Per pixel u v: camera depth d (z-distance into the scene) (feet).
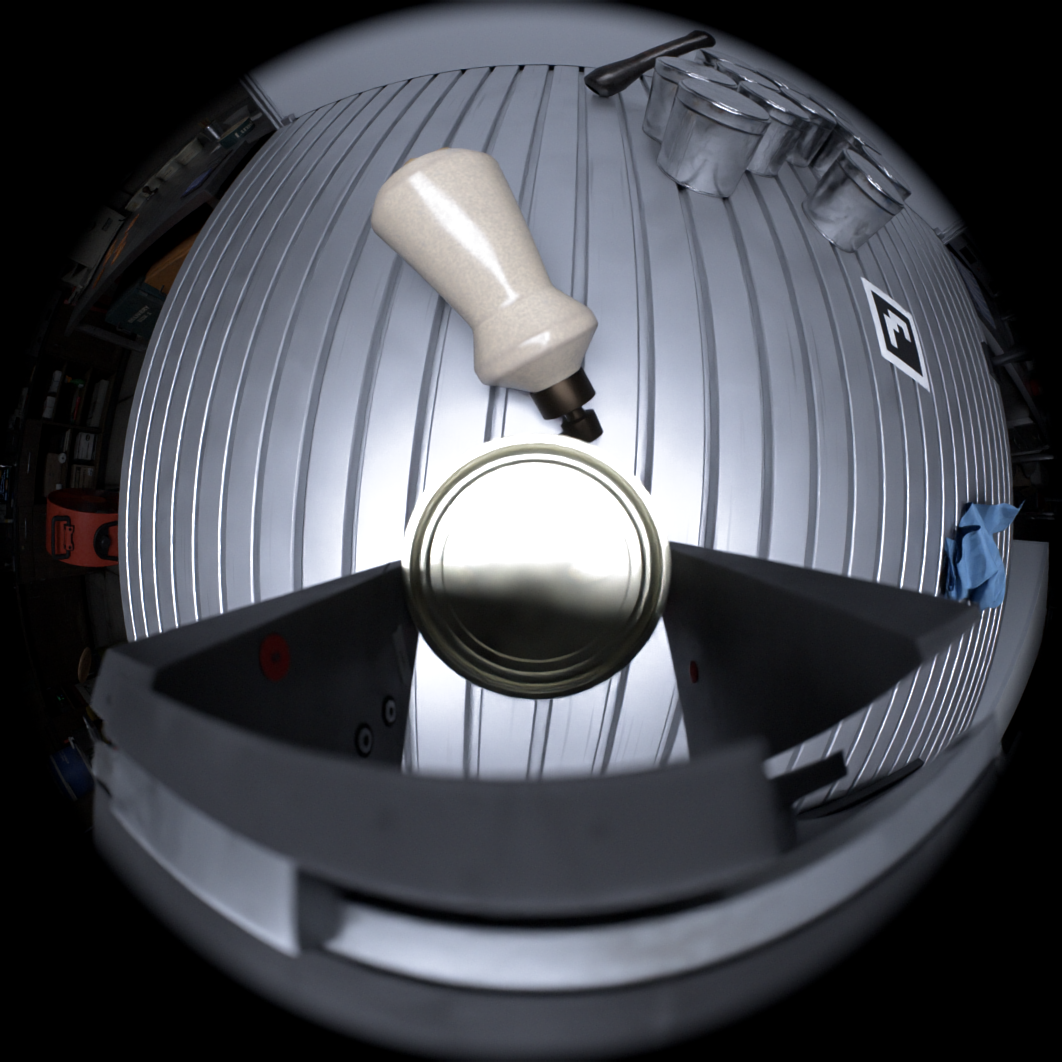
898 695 0.635
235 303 0.714
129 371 4.083
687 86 0.279
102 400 3.767
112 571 4.238
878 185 0.248
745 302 0.639
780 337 0.637
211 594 0.741
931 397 0.607
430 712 0.710
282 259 0.705
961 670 0.604
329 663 0.192
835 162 0.321
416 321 0.685
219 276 0.718
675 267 0.647
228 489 0.754
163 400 0.742
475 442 0.686
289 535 0.717
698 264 0.671
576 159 0.644
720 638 0.209
